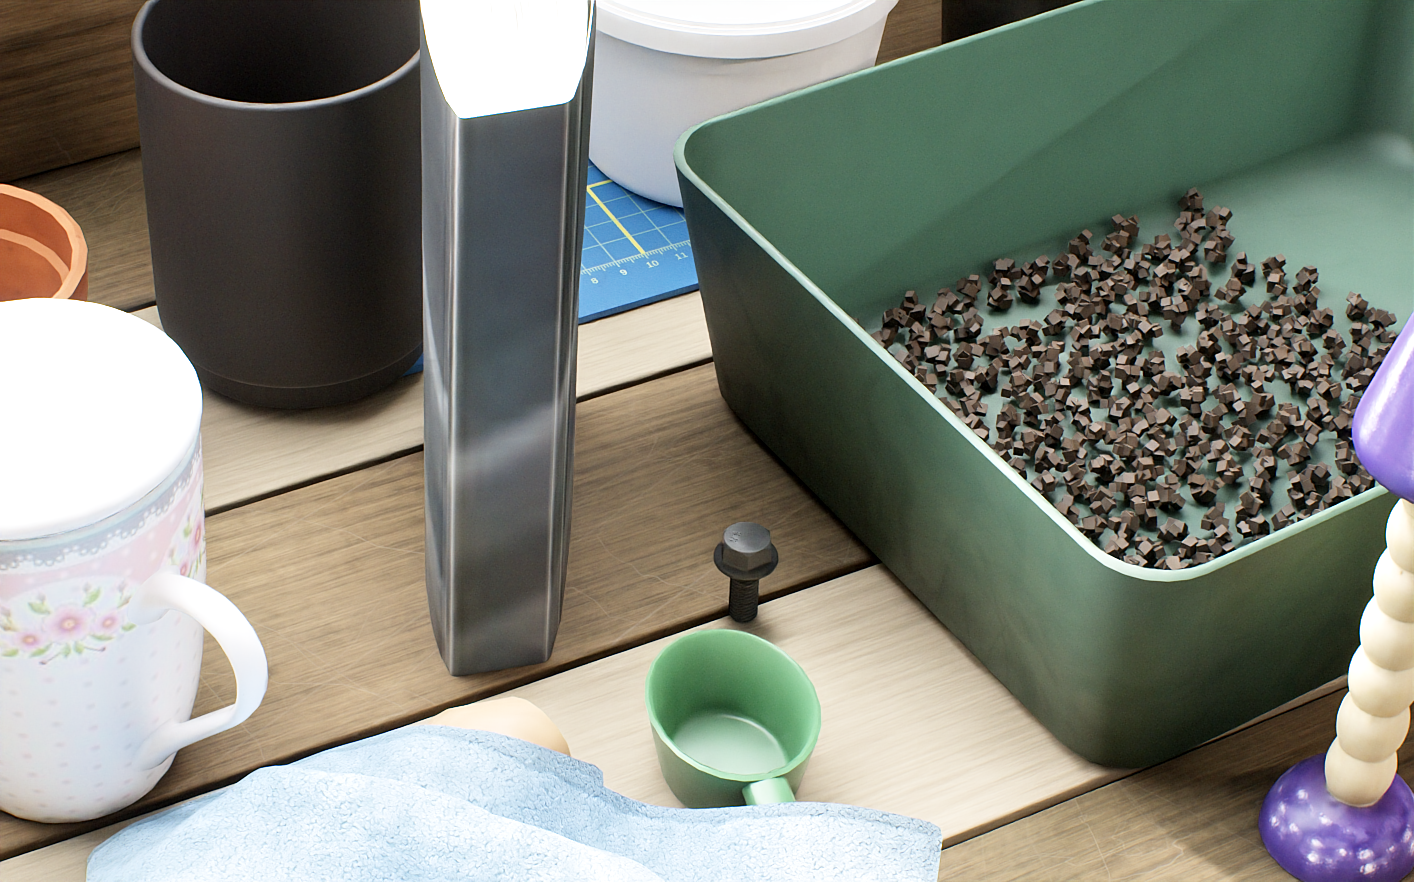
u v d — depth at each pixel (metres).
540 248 0.685
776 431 0.824
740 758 0.742
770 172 0.840
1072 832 0.729
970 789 0.740
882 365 0.741
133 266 0.903
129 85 0.936
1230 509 0.823
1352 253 0.921
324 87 0.866
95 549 0.652
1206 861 0.723
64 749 0.691
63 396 0.675
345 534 0.809
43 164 0.938
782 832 0.694
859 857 0.690
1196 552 0.800
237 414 0.849
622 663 0.773
